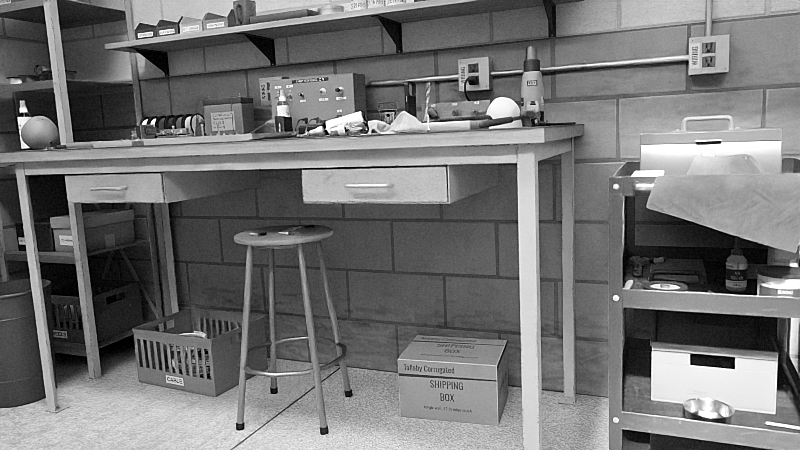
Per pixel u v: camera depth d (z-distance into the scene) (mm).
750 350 1527
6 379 2263
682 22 1874
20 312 2252
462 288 2276
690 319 1988
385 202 1610
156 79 2690
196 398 2289
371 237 2393
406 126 1596
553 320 2163
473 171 1723
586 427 1930
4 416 2214
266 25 2180
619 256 1446
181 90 2644
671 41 1892
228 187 2167
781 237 1261
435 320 2339
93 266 3008
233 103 2371
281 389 2333
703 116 1742
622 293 1458
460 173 1617
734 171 1465
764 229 1273
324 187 1670
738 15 1813
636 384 1745
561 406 2082
